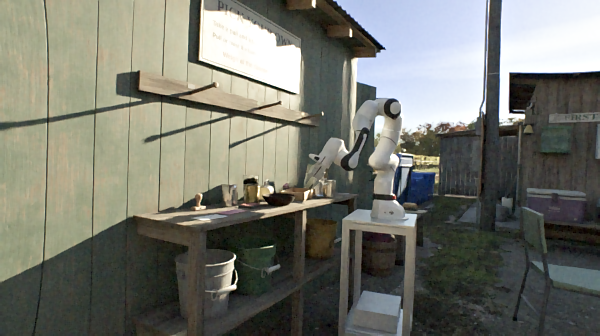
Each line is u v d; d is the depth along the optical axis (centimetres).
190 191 163.1
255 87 201.4
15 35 104.8
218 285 139.6
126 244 136.4
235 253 165.6
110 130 128.9
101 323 128.5
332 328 225.3
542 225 202.2
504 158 1067.5
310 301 266.8
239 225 193.9
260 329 220.4
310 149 260.4
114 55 128.9
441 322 236.4
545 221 448.5
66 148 116.0
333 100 290.8
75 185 118.9
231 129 185.2
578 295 301.9
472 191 1114.6
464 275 337.2
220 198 180.3
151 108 143.7
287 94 230.6
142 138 140.7
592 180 464.5
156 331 130.4
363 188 410.9
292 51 231.1
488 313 253.4
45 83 110.2
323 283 287.7
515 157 1051.9
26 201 107.2
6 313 106.7
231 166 186.3
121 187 133.6
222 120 179.3
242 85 191.6
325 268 210.6
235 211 153.9
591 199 465.1
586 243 468.0
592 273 221.2
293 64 232.7
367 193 416.7
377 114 196.9
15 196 105.1
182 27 155.3
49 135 111.5
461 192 1131.7
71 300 119.4
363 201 411.8
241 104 188.1
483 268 357.5
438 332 222.4
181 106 156.7
